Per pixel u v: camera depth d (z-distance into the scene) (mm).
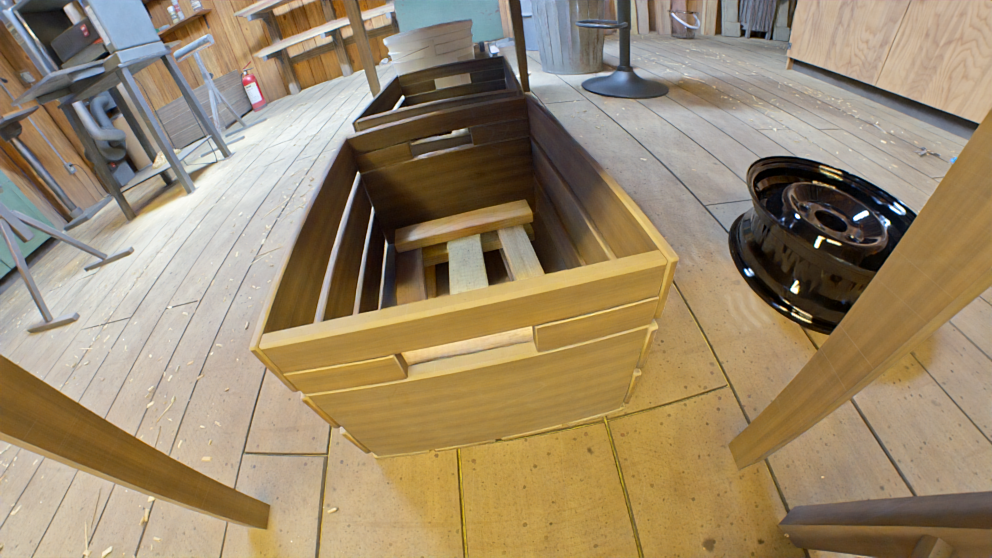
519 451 406
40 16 829
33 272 1448
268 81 2965
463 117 568
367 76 1308
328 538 345
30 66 1674
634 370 356
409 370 296
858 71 1160
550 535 327
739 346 442
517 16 1188
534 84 1522
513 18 1194
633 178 799
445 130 580
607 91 1289
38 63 863
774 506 282
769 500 289
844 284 374
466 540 336
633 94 1240
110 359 642
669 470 350
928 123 931
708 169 795
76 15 1051
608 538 312
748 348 436
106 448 188
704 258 578
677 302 523
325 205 434
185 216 1222
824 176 515
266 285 732
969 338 323
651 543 296
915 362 332
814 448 310
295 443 447
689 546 282
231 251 886
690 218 664
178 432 475
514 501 362
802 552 239
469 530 344
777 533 261
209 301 733
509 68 752
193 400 521
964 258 94
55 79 790
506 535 334
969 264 92
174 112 2399
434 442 394
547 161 541
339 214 481
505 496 368
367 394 300
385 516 364
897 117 1004
